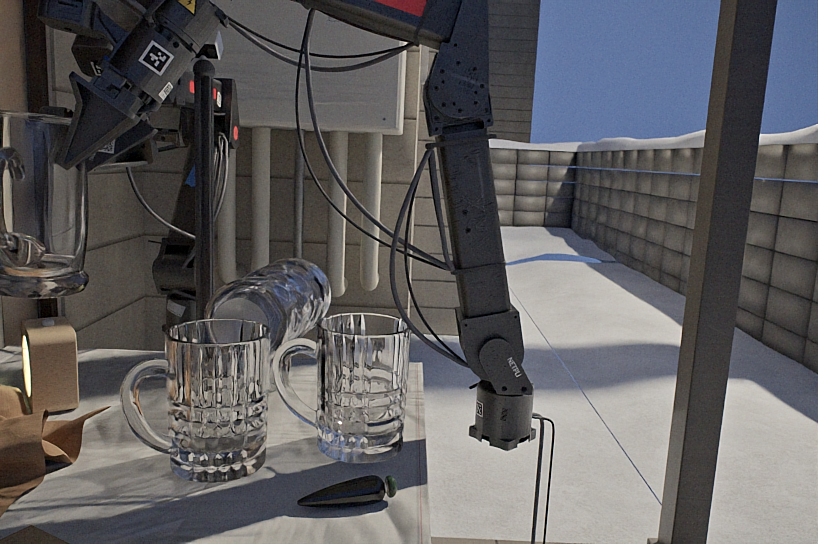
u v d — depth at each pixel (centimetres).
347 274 171.4
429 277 388.8
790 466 220.8
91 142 59.7
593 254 692.8
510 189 870.6
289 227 169.4
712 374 161.1
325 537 52.3
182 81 92.0
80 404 76.4
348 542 51.8
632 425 266.8
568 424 268.5
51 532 51.2
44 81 124.2
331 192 155.3
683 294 503.0
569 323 424.3
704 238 157.7
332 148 153.6
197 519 54.0
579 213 834.1
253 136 153.4
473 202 65.6
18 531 50.5
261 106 141.0
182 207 106.9
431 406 280.8
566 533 189.1
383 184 167.5
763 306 388.0
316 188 167.7
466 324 67.8
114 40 61.6
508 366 67.2
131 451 65.3
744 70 149.3
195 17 61.9
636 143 627.8
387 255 170.5
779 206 377.4
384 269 171.1
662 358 342.6
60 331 72.8
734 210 154.5
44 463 58.5
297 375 89.8
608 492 214.1
